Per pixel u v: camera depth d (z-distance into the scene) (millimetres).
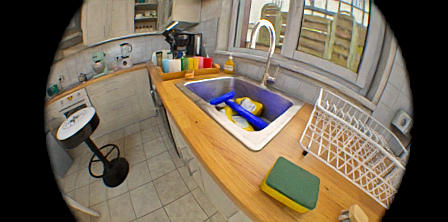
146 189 739
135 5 735
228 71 798
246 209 131
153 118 1645
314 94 474
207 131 260
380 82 181
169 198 737
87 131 383
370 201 74
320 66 468
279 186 129
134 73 1126
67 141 225
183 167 1040
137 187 722
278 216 113
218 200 478
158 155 1096
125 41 1081
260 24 358
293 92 566
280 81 606
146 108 1494
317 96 464
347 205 96
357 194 105
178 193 798
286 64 530
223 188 169
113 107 1074
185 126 265
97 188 498
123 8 630
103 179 603
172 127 717
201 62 819
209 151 212
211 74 745
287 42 561
